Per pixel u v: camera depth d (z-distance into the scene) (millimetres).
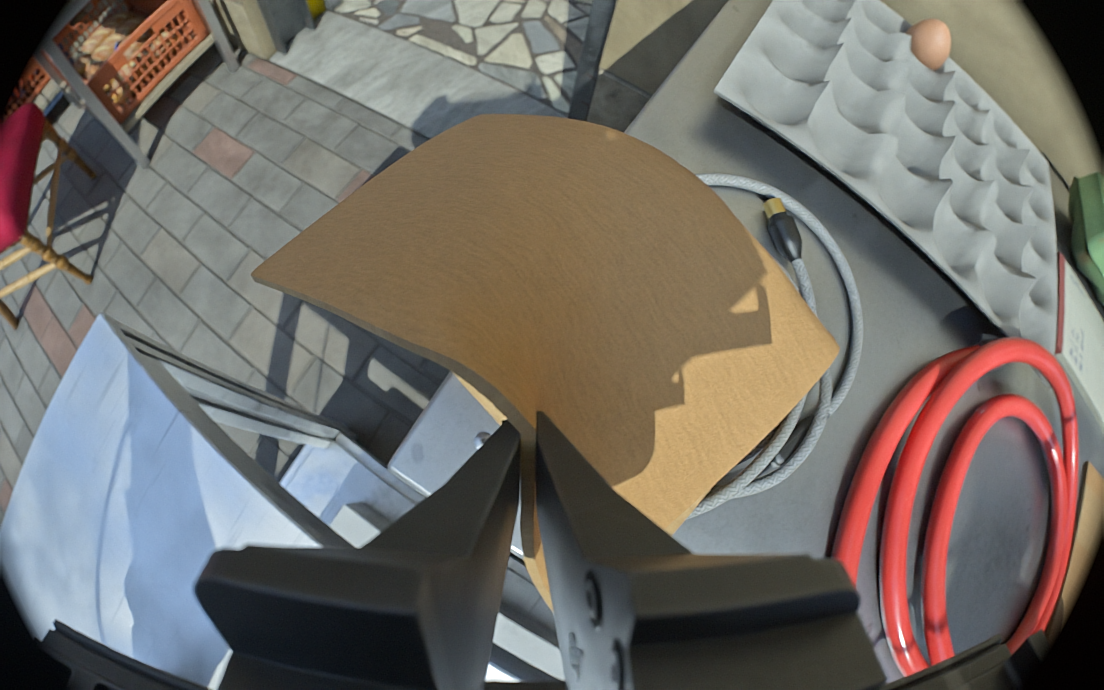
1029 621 192
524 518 117
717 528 208
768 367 175
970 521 218
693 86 268
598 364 153
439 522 77
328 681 50
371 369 1005
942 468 225
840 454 221
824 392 214
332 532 301
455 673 63
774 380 175
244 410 506
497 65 1229
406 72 1200
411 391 1003
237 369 974
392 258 141
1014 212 265
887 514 208
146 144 1089
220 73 1166
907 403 216
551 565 98
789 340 179
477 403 212
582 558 70
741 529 208
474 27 1263
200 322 990
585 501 85
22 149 655
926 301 250
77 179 1043
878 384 232
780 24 265
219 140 1107
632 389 156
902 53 283
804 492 215
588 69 751
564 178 178
